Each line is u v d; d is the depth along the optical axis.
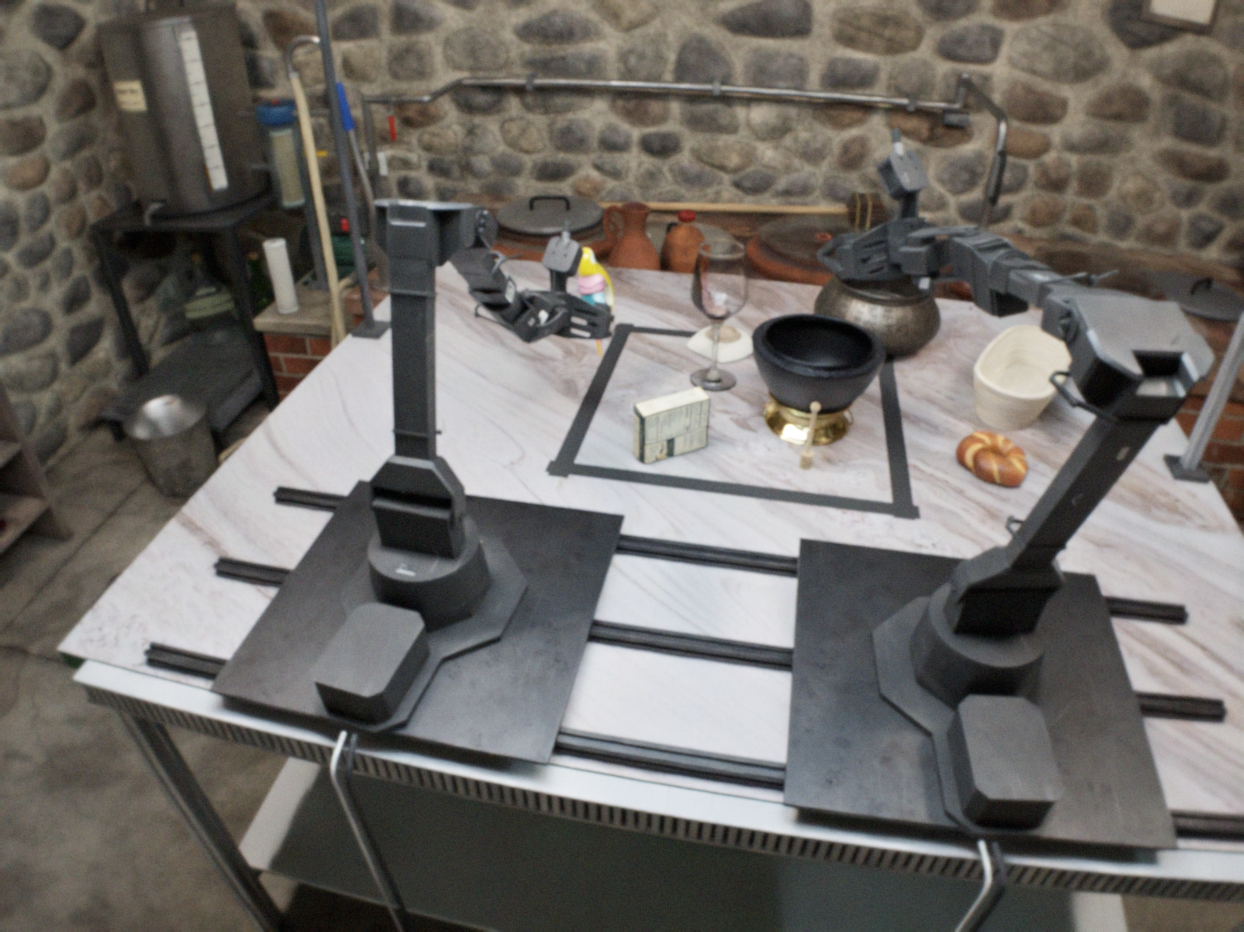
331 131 2.817
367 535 1.031
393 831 1.343
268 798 1.385
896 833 0.732
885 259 0.917
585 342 1.501
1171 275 2.287
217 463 2.561
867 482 1.162
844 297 1.419
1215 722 0.810
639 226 2.015
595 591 0.953
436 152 2.799
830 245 0.959
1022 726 0.728
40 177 2.341
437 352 1.474
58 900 1.411
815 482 1.163
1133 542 1.052
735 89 2.433
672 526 1.086
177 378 2.752
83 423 2.697
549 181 2.797
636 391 1.362
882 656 0.859
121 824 1.558
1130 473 1.179
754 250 2.286
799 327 1.290
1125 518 1.094
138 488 2.483
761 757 0.801
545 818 1.370
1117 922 1.179
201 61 2.280
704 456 1.213
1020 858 0.705
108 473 2.548
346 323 2.464
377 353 1.473
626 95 2.575
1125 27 2.138
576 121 2.653
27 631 1.981
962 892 1.243
